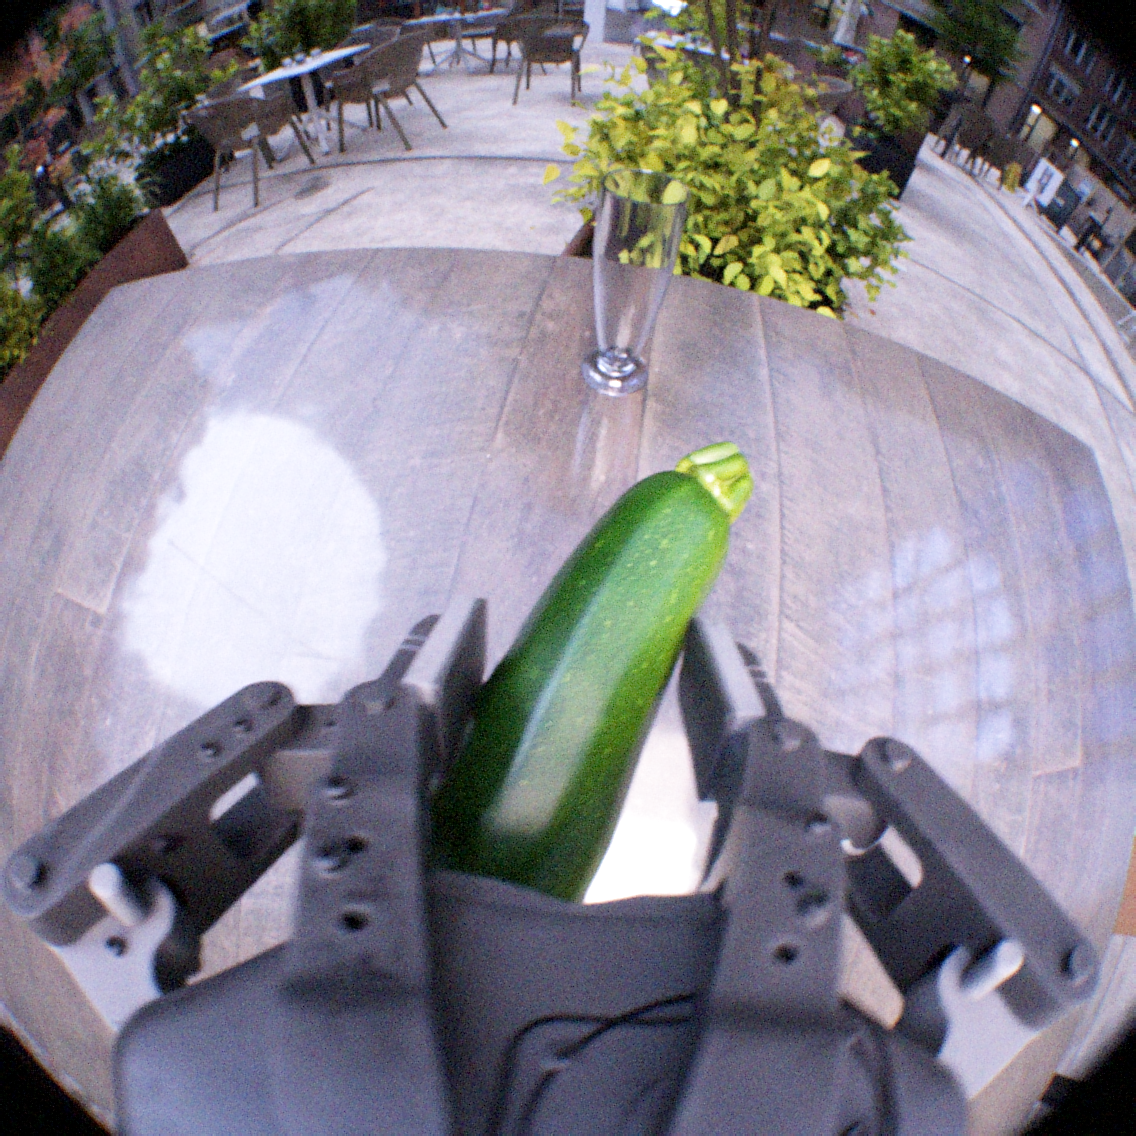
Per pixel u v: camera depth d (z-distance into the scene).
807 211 0.888
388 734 0.061
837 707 0.333
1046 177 3.034
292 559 0.366
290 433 0.414
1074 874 0.237
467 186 1.988
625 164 1.050
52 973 0.150
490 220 1.837
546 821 0.082
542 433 0.418
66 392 0.453
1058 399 1.718
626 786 0.095
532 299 0.488
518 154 2.172
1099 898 0.209
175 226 2.072
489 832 0.079
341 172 2.146
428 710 0.075
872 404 0.456
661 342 0.468
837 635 0.356
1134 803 0.254
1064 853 0.253
